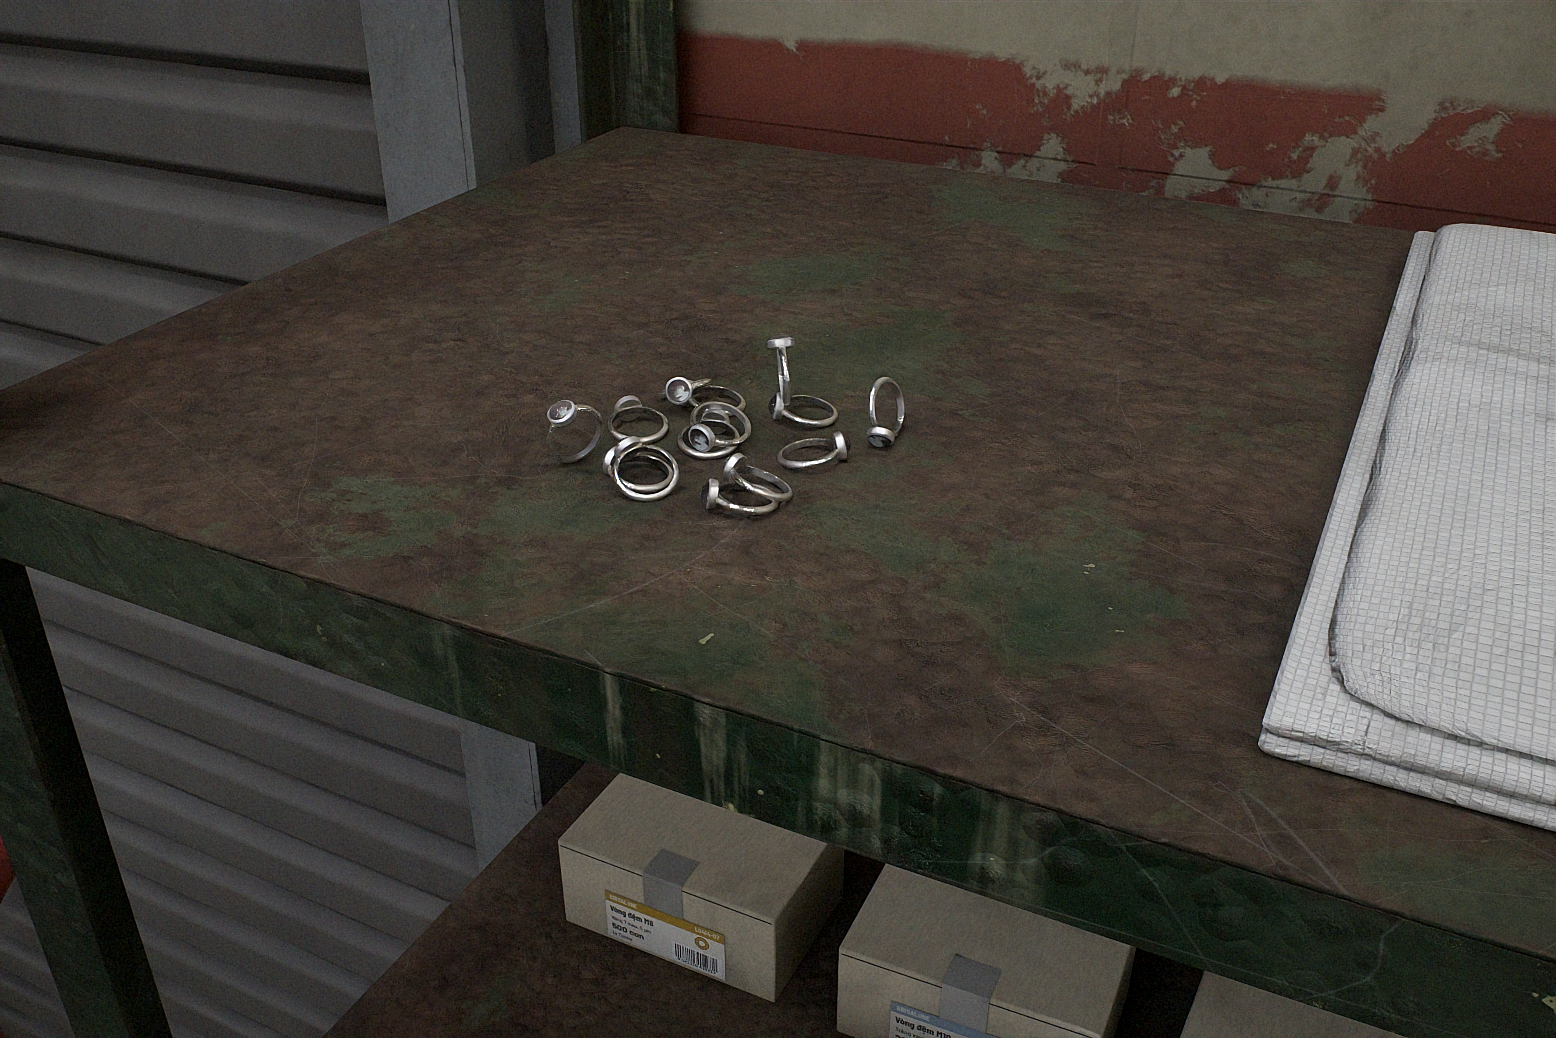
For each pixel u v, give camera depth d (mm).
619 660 342
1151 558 384
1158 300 556
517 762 994
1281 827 289
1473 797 291
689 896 744
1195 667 339
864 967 704
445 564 381
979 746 313
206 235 940
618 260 597
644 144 764
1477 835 287
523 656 351
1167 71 671
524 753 986
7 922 1602
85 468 431
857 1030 728
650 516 404
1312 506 409
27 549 436
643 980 766
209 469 430
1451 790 292
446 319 538
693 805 799
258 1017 1415
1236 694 329
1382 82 631
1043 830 300
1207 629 353
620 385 484
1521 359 454
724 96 784
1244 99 661
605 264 593
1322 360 504
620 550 387
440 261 597
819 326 532
